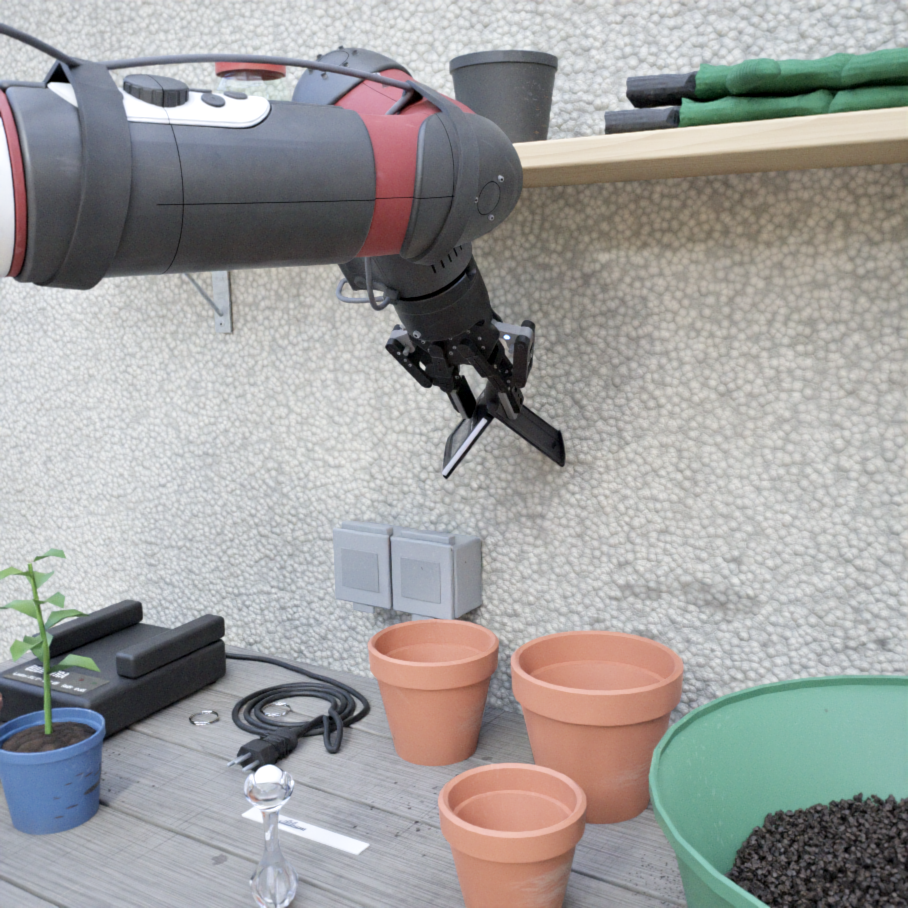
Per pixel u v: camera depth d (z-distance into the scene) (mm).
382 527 1074
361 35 1053
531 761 960
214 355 1234
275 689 1130
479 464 1058
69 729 879
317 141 541
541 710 828
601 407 975
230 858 811
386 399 1108
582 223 956
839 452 866
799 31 831
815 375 866
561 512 1016
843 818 678
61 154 467
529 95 835
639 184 922
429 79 1019
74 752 842
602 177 877
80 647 1137
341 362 1133
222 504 1267
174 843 834
